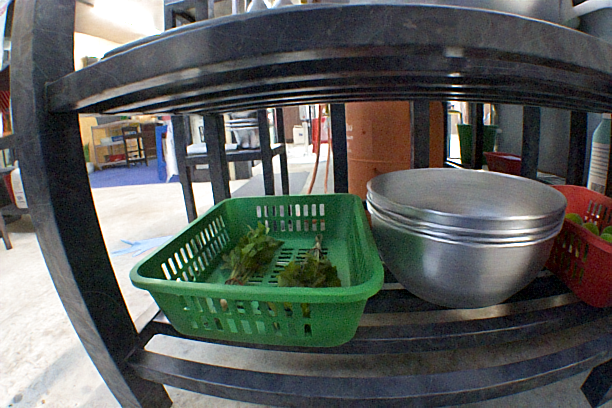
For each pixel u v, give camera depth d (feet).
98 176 11.248
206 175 6.609
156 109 1.017
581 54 0.331
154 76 0.488
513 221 0.672
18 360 1.046
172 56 0.470
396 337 0.872
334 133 2.181
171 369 0.776
